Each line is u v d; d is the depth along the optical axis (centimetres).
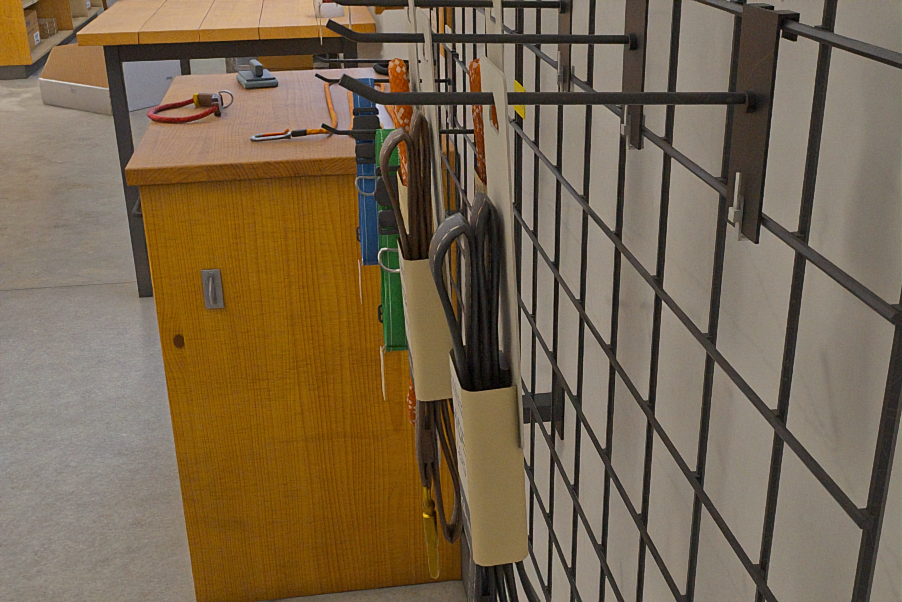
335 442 174.9
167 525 206.7
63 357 278.9
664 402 71.1
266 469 174.9
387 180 54.7
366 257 130.2
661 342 70.8
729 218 42.9
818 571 50.0
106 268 340.8
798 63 48.4
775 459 42.9
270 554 181.4
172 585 189.4
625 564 83.6
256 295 162.9
